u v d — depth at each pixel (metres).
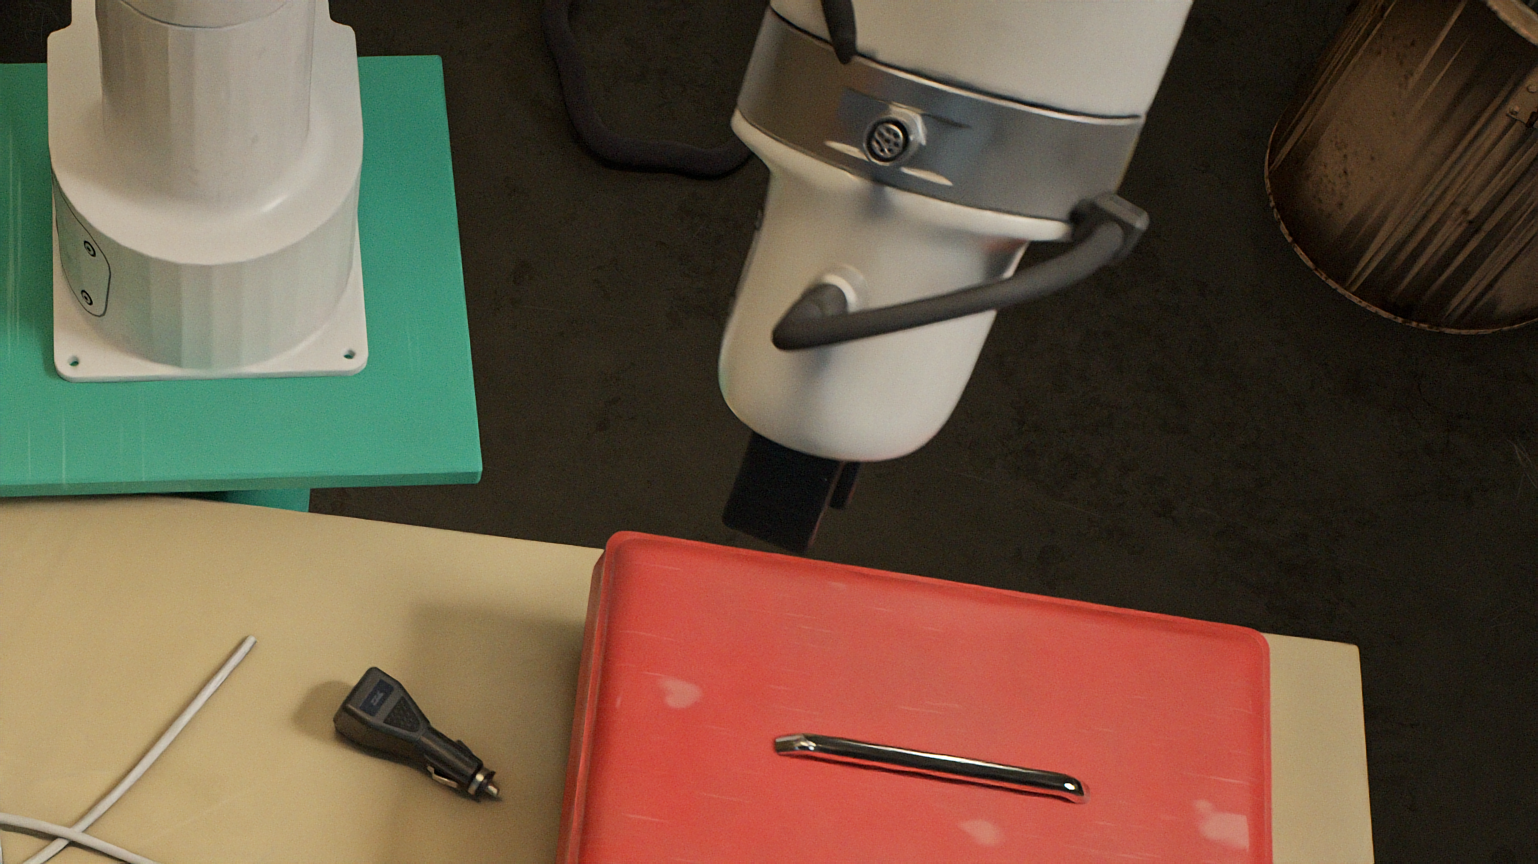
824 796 0.754
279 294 0.846
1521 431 1.853
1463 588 1.792
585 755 0.764
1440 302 1.859
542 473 1.813
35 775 0.840
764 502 0.463
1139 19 0.394
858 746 0.753
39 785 0.839
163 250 0.819
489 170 1.933
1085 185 0.413
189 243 0.821
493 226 1.909
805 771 0.758
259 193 0.821
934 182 0.406
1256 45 2.010
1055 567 1.790
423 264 0.911
